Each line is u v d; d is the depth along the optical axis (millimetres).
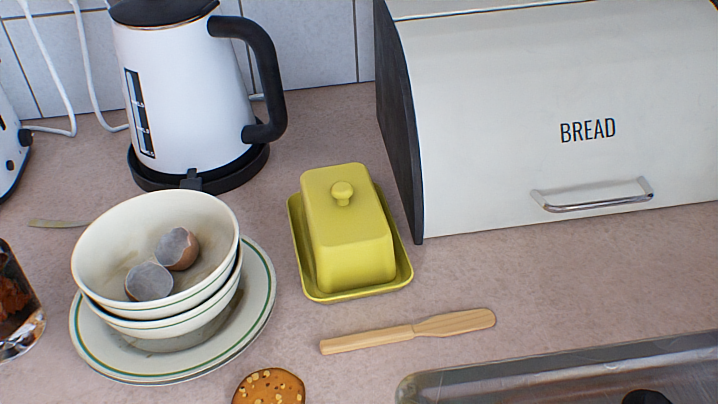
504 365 582
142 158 787
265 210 767
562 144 680
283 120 751
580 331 611
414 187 671
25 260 722
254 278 651
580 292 648
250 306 624
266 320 615
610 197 709
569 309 632
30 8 842
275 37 913
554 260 683
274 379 574
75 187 819
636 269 667
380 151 845
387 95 770
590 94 680
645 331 608
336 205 671
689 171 704
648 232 707
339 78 968
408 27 716
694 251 682
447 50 691
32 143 849
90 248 606
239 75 776
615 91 682
